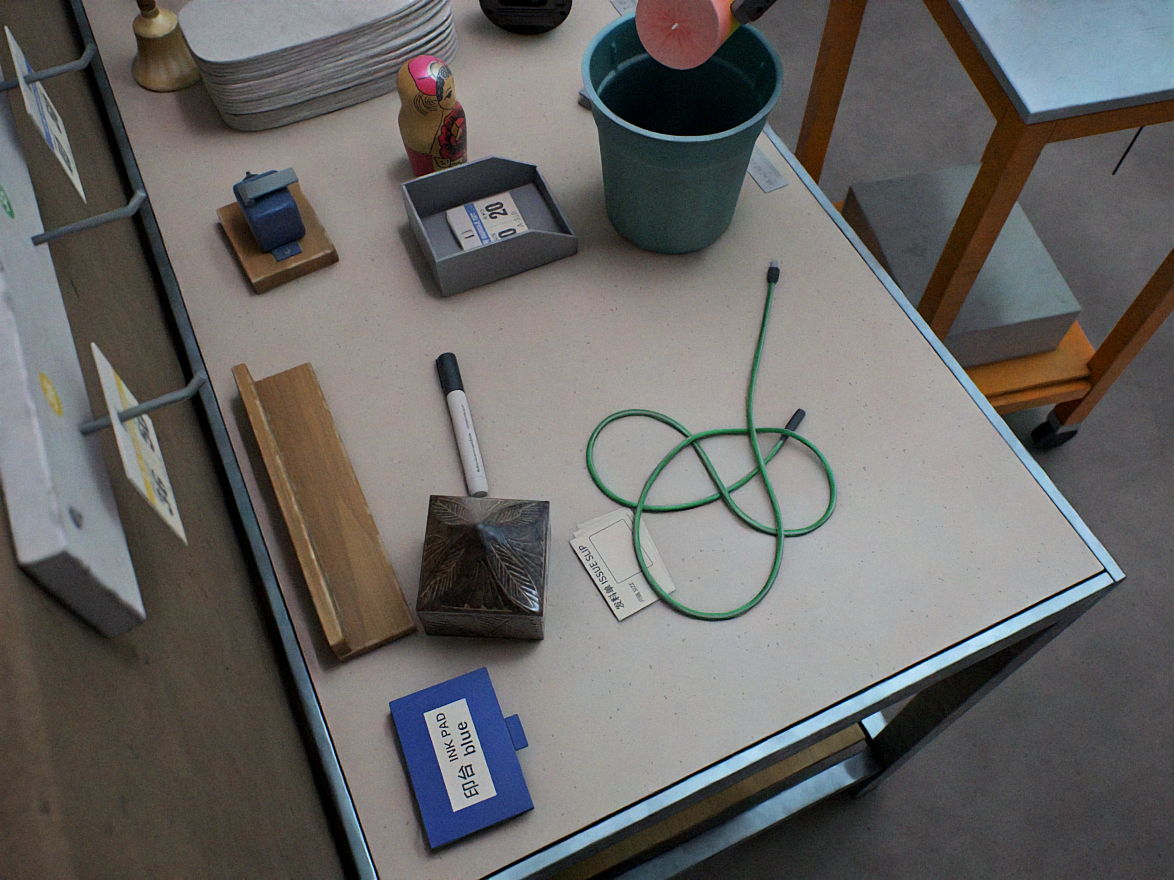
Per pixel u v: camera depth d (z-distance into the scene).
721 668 0.732
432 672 0.731
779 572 0.769
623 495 0.802
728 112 0.909
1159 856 1.397
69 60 0.982
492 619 0.708
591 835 0.675
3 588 0.316
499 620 0.709
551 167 0.981
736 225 0.943
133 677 0.398
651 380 0.857
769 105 0.796
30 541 0.328
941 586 0.763
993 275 1.499
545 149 0.993
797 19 2.278
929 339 0.878
